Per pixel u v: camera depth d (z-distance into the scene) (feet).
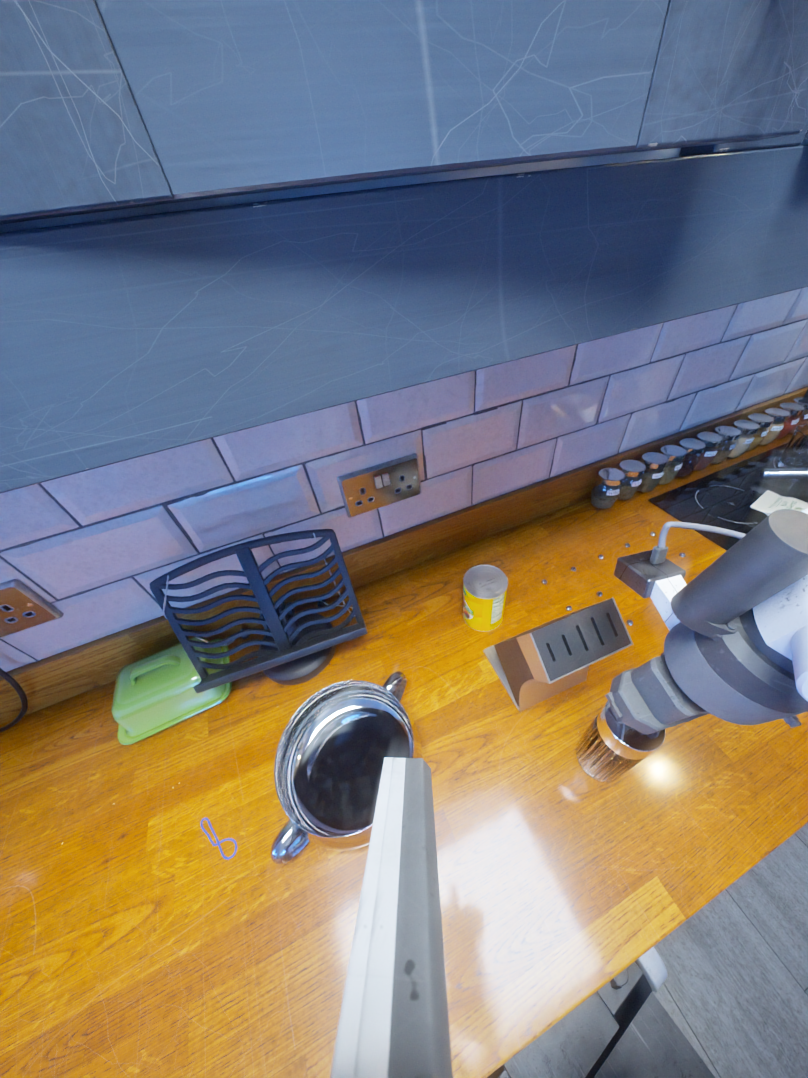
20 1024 1.203
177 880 1.445
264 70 0.335
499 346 0.665
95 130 0.330
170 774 1.731
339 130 0.374
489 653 2.030
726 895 3.277
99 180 0.350
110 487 1.495
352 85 0.357
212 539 1.837
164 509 1.651
